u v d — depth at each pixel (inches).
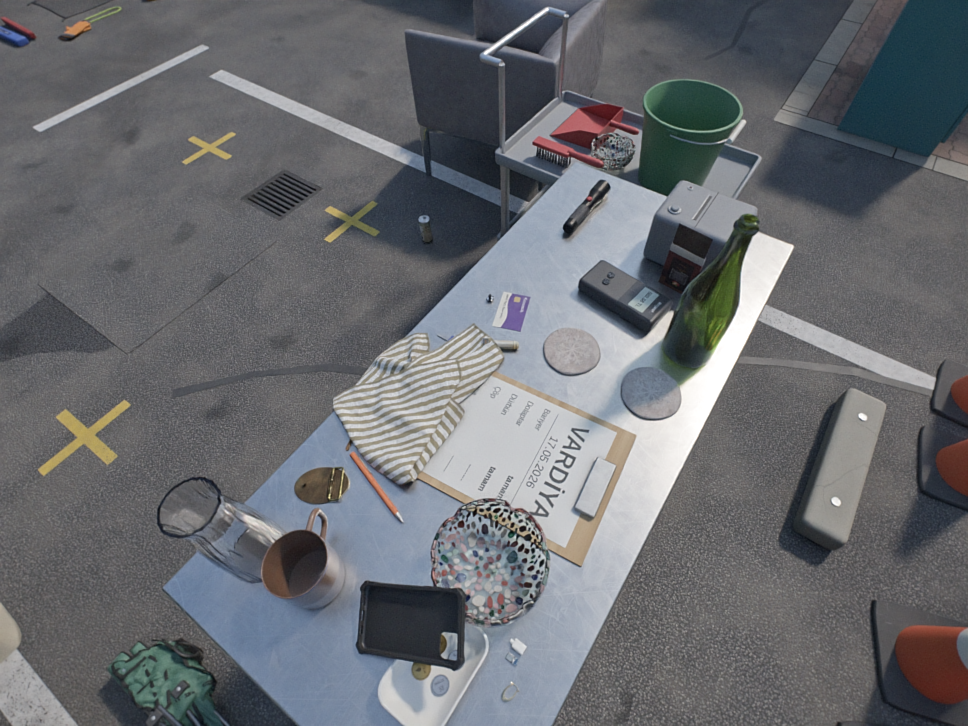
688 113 68.27
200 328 86.78
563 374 35.47
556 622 26.81
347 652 26.14
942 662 52.99
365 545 29.12
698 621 61.03
